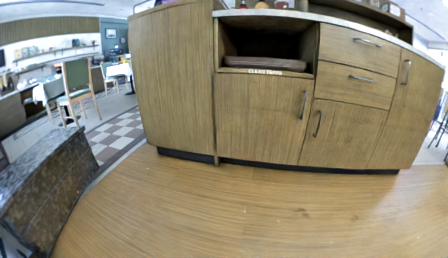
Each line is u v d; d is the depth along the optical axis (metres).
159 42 0.714
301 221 0.607
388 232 0.414
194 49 0.700
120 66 2.677
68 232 0.398
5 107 0.945
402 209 0.491
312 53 0.625
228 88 0.735
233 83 0.719
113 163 0.959
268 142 0.815
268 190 0.806
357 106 0.616
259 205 0.716
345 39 0.504
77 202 0.580
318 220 0.596
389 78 0.502
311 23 0.565
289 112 0.719
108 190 0.723
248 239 0.549
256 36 1.055
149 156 1.073
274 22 0.655
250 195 0.779
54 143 0.529
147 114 0.941
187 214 0.660
